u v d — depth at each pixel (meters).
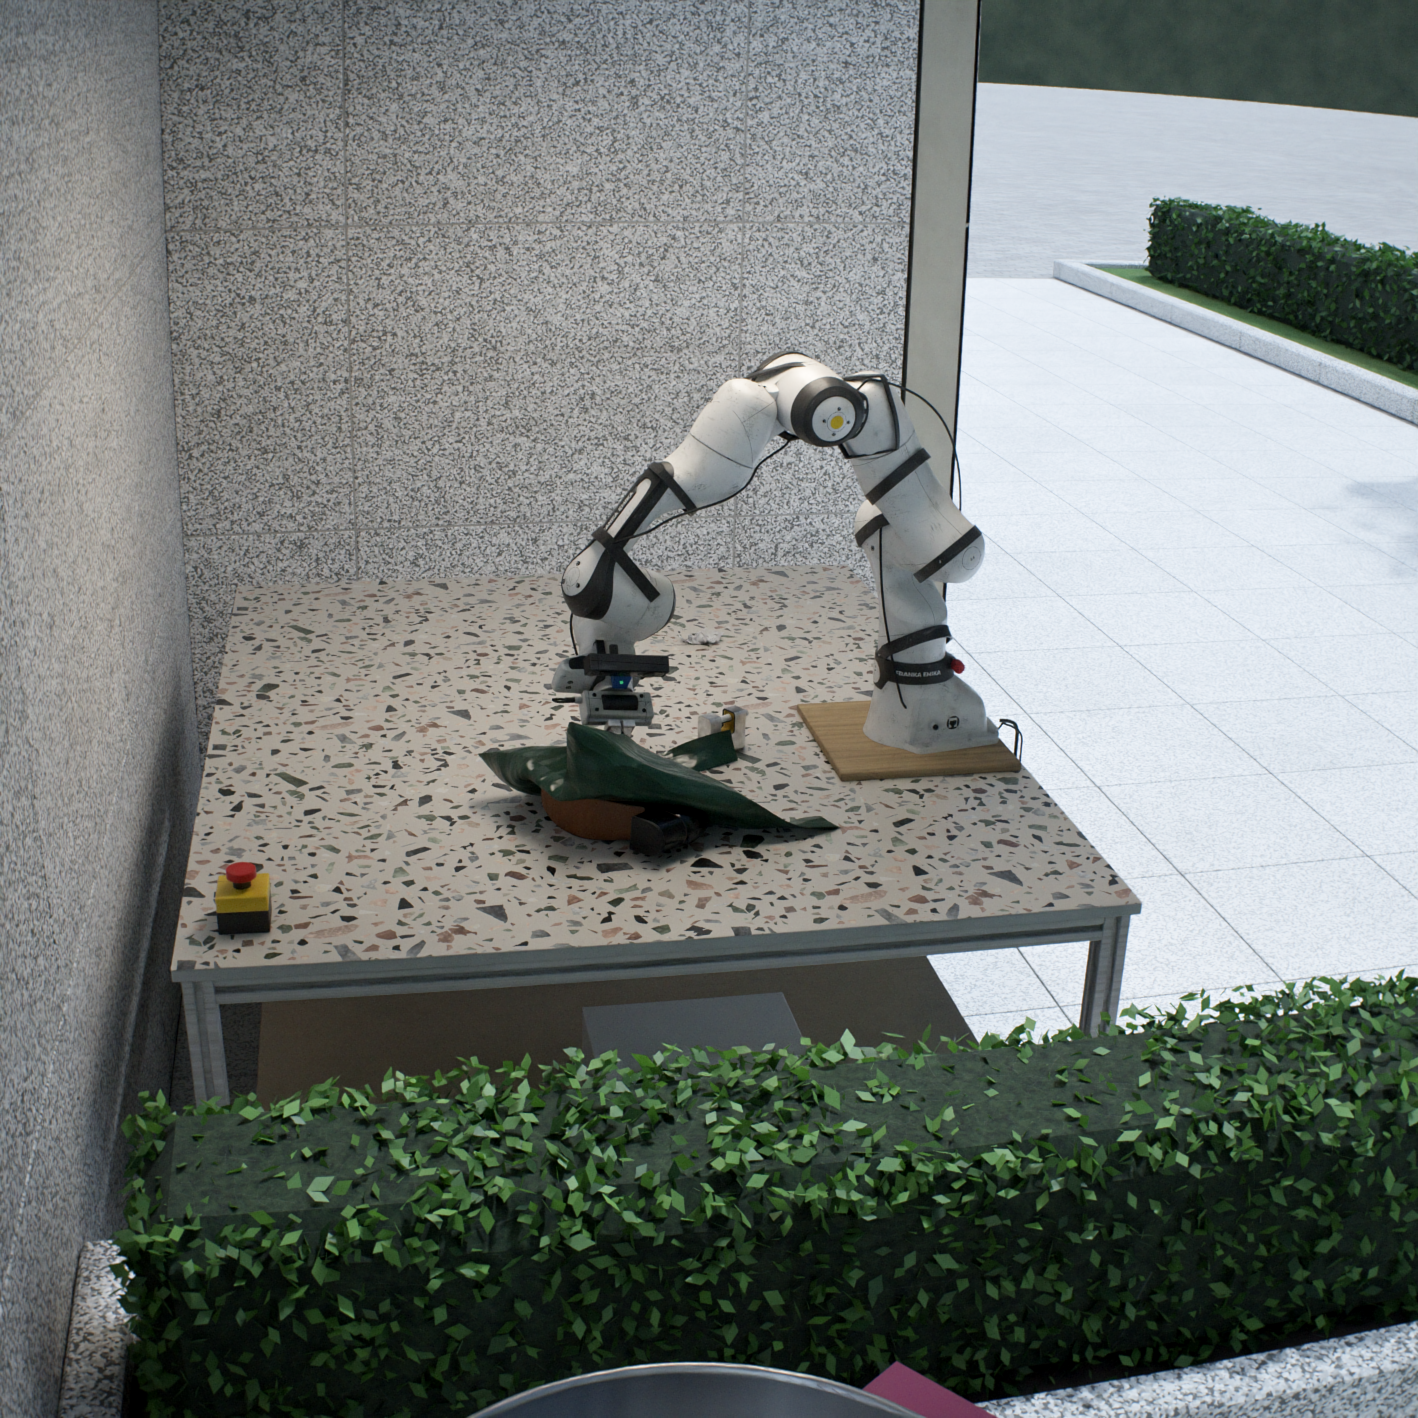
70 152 2.434
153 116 3.568
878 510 2.859
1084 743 4.862
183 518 4.041
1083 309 12.269
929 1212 1.829
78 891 2.308
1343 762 4.769
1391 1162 1.947
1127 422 8.789
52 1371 1.820
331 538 4.128
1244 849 4.251
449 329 4.015
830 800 2.742
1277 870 4.145
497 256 3.979
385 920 2.347
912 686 2.879
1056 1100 1.942
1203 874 4.122
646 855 2.550
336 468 4.073
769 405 2.607
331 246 3.896
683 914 2.387
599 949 2.304
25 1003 1.886
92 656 2.556
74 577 2.414
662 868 2.513
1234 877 4.109
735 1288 1.814
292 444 4.033
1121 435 8.503
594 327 4.079
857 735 2.949
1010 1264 1.879
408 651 3.321
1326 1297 1.984
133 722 3.013
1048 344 10.851
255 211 3.835
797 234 4.096
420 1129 1.857
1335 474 7.925
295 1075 2.845
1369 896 4.021
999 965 3.712
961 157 4.106
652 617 2.687
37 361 2.155
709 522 4.299
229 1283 1.693
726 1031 2.822
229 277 3.874
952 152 4.098
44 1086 1.956
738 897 2.436
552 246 3.995
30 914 1.956
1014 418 8.779
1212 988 3.629
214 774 2.772
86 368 2.584
